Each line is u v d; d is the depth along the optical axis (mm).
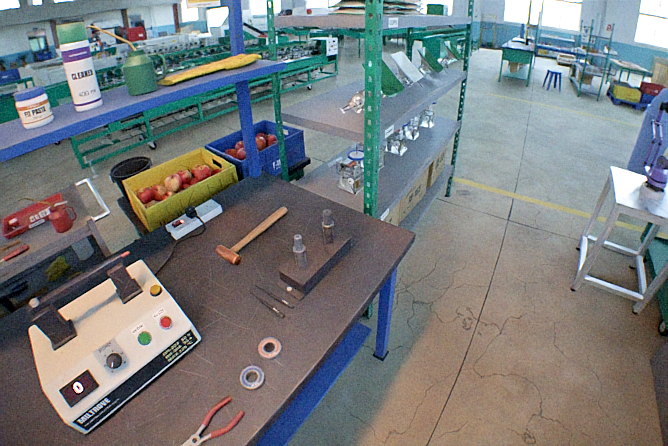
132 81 598
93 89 525
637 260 1514
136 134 3162
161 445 338
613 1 9373
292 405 904
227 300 671
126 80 599
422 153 1780
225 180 1355
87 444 304
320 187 1442
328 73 6383
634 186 1356
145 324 468
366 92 978
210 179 1271
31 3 17490
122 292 490
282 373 510
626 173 1491
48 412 327
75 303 460
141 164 1437
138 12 23415
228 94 4288
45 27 16688
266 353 538
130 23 23049
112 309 471
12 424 287
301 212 1029
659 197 1202
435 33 8182
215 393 450
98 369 367
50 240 816
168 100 633
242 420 410
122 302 493
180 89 656
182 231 867
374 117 995
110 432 333
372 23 877
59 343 367
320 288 732
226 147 1714
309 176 1533
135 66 589
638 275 1412
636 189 1327
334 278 765
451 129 2128
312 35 9527
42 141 403
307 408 898
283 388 480
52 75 4693
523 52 6162
